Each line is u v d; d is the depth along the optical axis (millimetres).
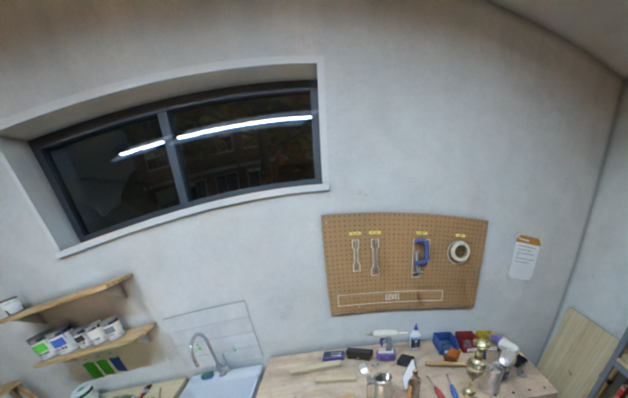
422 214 1047
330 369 1323
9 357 687
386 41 480
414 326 1529
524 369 1400
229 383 1314
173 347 1158
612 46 428
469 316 1563
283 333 1340
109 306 844
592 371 1403
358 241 1081
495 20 438
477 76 607
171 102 480
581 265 1356
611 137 792
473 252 1238
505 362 1186
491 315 1592
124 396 1065
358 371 1315
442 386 1244
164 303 976
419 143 813
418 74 589
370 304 1338
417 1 383
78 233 629
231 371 1355
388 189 948
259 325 1262
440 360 1423
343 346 1509
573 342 1549
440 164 897
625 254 1011
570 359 1586
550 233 1229
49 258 555
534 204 1091
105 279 753
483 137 816
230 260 974
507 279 1420
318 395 1160
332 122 682
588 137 808
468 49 523
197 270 941
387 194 964
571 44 487
